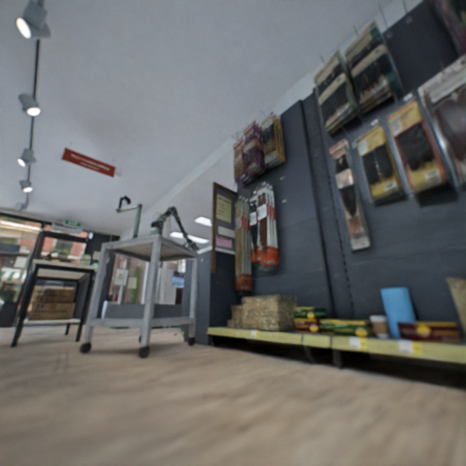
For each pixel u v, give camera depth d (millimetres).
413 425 508
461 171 964
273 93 2271
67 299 2301
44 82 2141
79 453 417
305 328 1270
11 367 1098
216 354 1386
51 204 4530
